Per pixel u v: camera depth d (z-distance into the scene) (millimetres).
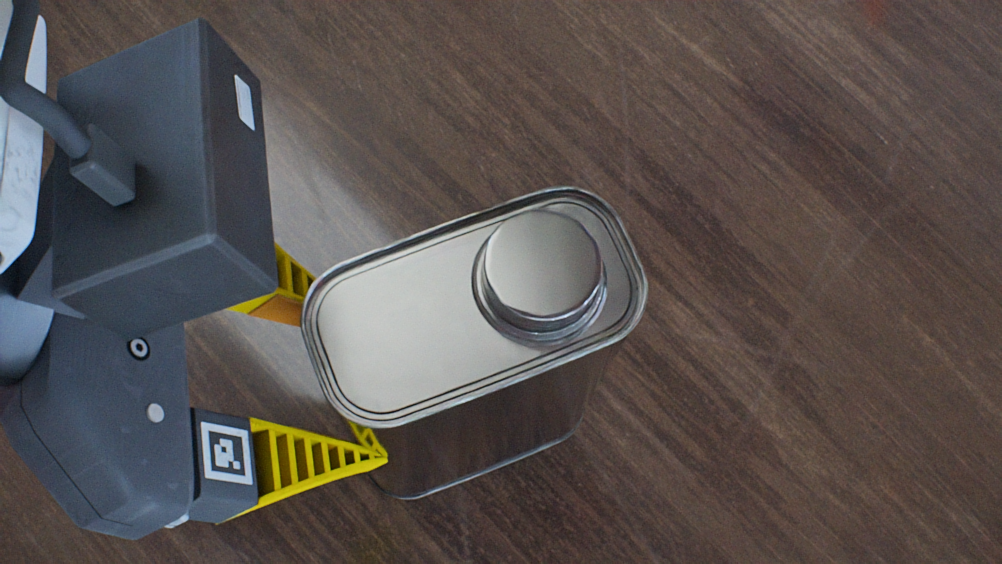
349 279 349
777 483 517
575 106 577
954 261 557
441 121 571
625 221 557
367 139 566
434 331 345
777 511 513
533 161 566
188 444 307
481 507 509
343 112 571
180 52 253
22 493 501
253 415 518
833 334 542
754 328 541
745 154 572
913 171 573
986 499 517
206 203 232
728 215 560
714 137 574
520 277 334
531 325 337
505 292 332
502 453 481
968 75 595
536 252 336
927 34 602
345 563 498
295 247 546
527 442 480
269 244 257
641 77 584
